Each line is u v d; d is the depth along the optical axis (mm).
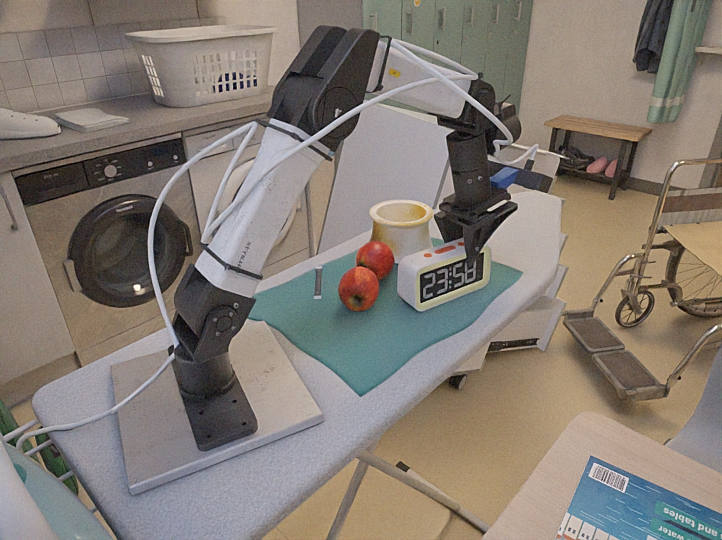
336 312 807
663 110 3096
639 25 3230
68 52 2055
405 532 1407
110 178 1808
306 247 2672
